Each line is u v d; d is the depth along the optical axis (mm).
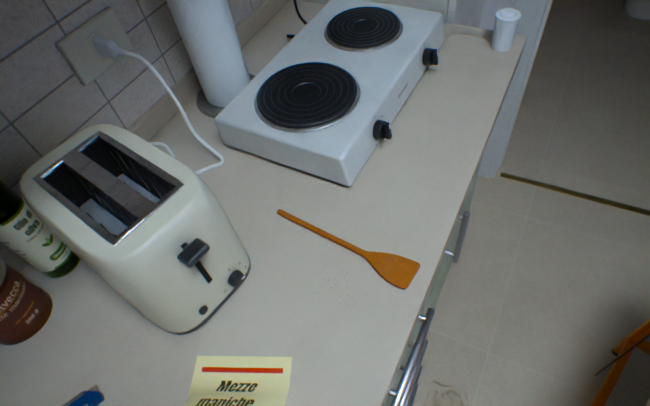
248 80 874
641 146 1880
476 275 1589
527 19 1288
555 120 2027
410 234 661
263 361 564
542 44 2390
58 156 563
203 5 711
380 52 828
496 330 1459
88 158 553
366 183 731
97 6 689
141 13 766
